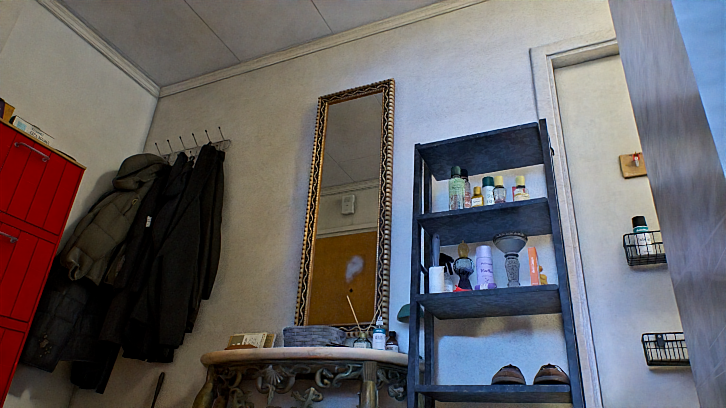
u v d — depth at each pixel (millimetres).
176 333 2064
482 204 1638
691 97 93
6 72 2342
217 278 2342
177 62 2965
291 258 2214
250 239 2361
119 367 2357
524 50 2174
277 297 2155
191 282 2197
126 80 2983
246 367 1865
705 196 94
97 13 2662
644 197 1768
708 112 85
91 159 2691
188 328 2178
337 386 1565
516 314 1655
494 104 2119
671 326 1568
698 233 104
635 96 164
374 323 1889
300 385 1934
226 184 2591
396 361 1601
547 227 1692
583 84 2058
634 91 165
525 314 1649
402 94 2356
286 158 2492
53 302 2228
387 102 2328
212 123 2856
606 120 1950
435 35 2431
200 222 2407
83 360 2214
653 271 1656
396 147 2236
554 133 1933
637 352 1576
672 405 1482
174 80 3111
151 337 2129
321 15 2595
